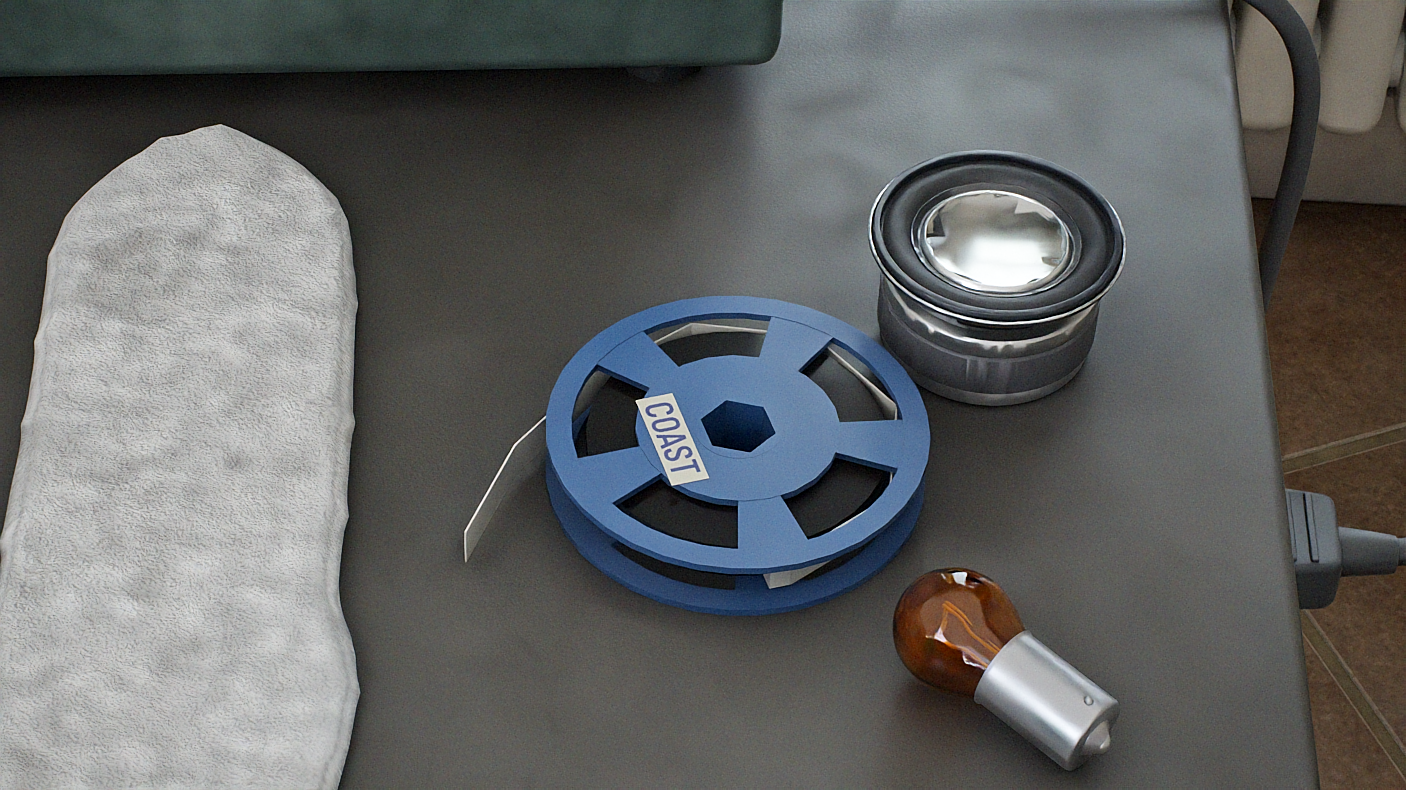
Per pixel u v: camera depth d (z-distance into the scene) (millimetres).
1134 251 703
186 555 620
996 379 659
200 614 611
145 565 618
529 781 593
